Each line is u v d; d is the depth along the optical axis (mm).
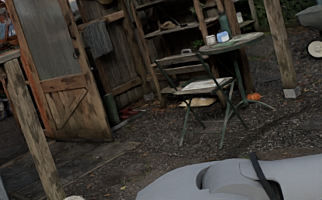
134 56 5039
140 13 4529
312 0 6165
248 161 357
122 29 5006
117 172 3252
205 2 3906
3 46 7882
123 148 3746
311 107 3112
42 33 4222
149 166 3159
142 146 3643
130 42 5002
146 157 3356
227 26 3452
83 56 3865
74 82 4109
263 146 2783
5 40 7960
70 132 4475
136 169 3176
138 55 5032
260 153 2678
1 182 2819
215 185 342
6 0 4444
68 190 3274
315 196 300
